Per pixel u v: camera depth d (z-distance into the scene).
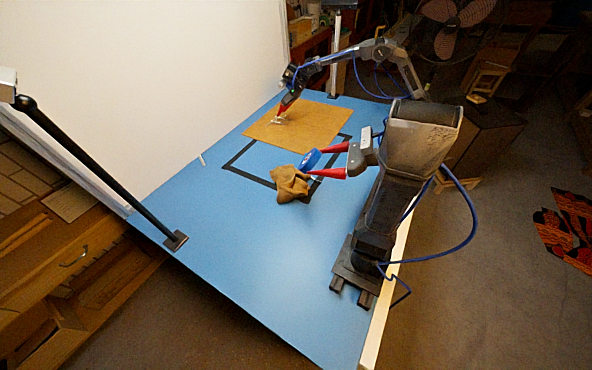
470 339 1.152
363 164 0.554
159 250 1.465
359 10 2.590
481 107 1.455
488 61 2.604
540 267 1.373
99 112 0.610
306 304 0.532
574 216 1.587
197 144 0.942
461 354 1.113
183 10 0.711
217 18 0.824
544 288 1.292
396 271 0.574
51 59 0.501
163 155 0.822
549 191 1.764
